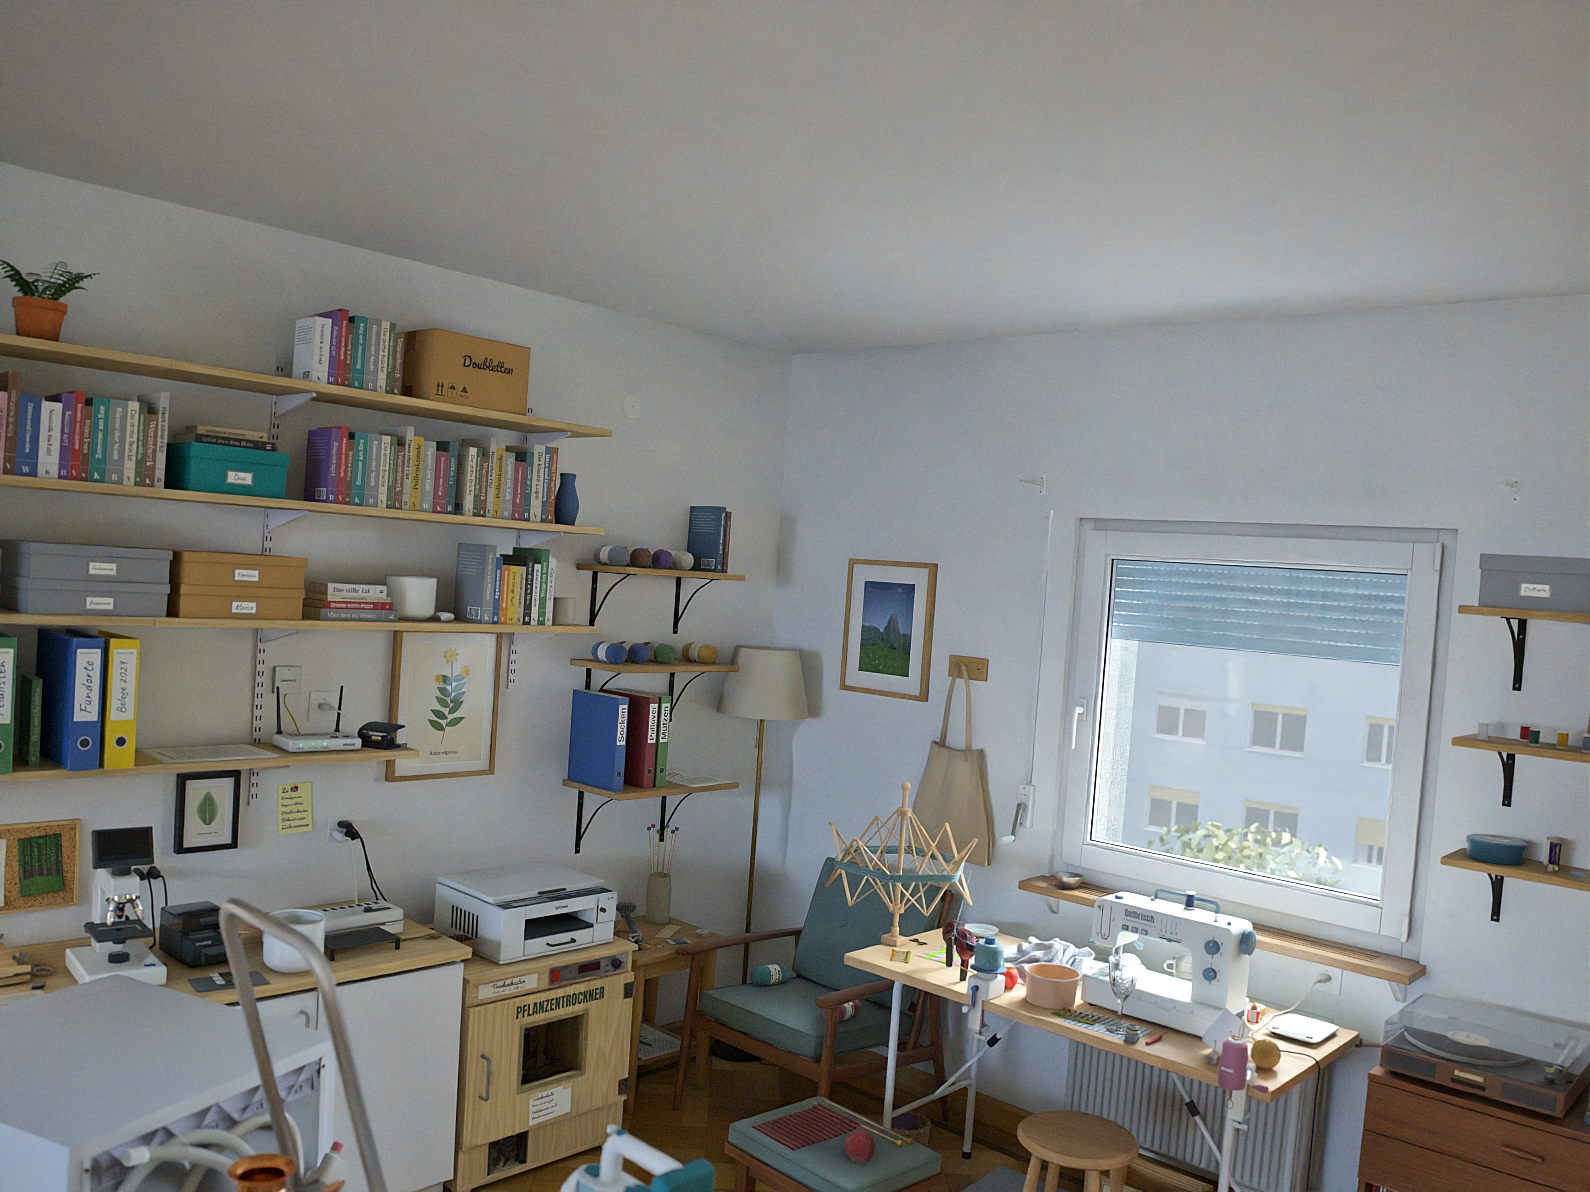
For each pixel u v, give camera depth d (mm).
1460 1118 2930
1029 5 1865
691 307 4297
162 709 3394
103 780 3290
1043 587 4278
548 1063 4146
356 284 3723
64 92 2484
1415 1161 2994
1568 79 1938
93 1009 2493
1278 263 3183
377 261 3767
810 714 4984
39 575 2907
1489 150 2276
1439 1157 2957
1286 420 3741
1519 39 1820
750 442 4972
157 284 3305
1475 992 3334
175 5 2041
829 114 2385
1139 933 3356
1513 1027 3266
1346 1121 3550
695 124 2490
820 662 4957
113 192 3203
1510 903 3285
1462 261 3014
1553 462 3249
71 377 3165
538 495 3955
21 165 3020
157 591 3110
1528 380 3294
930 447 4628
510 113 2491
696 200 3020
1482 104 2072
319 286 3639
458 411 3699
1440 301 3420
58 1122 1998
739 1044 4128
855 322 4359
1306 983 3646
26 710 3005
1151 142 2400
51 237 3103
